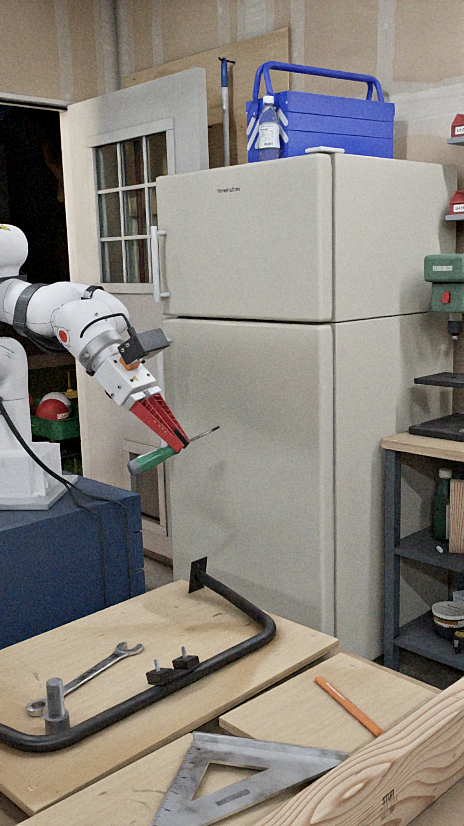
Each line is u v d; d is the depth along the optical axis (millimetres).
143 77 3695
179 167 3153
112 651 1193
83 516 1425
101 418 3839
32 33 3515
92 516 1439
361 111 2636
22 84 3510
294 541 2436
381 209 2368
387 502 2476
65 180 3857
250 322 2443
